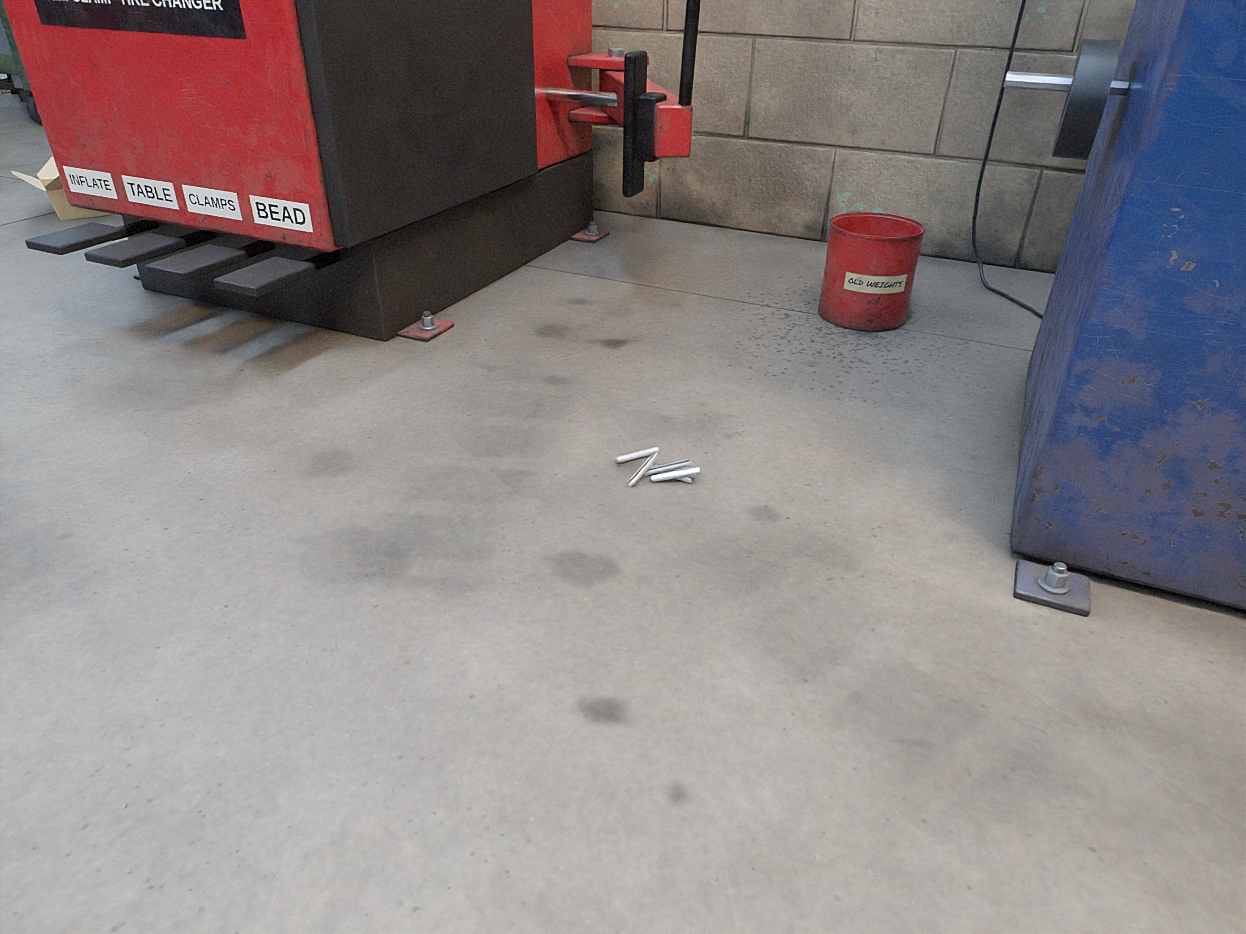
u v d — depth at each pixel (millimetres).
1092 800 643
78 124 1295
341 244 1202
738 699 724
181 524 928
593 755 671
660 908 564
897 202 1786
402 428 1123
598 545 909
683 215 1999
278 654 760
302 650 765
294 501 971
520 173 1565
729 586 854
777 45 1738
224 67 1127
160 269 1210
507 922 554
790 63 1744
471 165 1418
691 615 815
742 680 743
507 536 920
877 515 967
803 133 1798
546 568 873
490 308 1505
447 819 619
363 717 700
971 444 1113
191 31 1121
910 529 945
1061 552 864
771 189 1883
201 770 652
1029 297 1605
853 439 1119
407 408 1172
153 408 1159
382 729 690
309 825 613
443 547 901
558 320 1462
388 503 971
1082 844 611
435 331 1390
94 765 654
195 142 1212
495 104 1441
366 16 1124
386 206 1248
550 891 573
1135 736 697
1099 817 631
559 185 1771
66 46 1228
